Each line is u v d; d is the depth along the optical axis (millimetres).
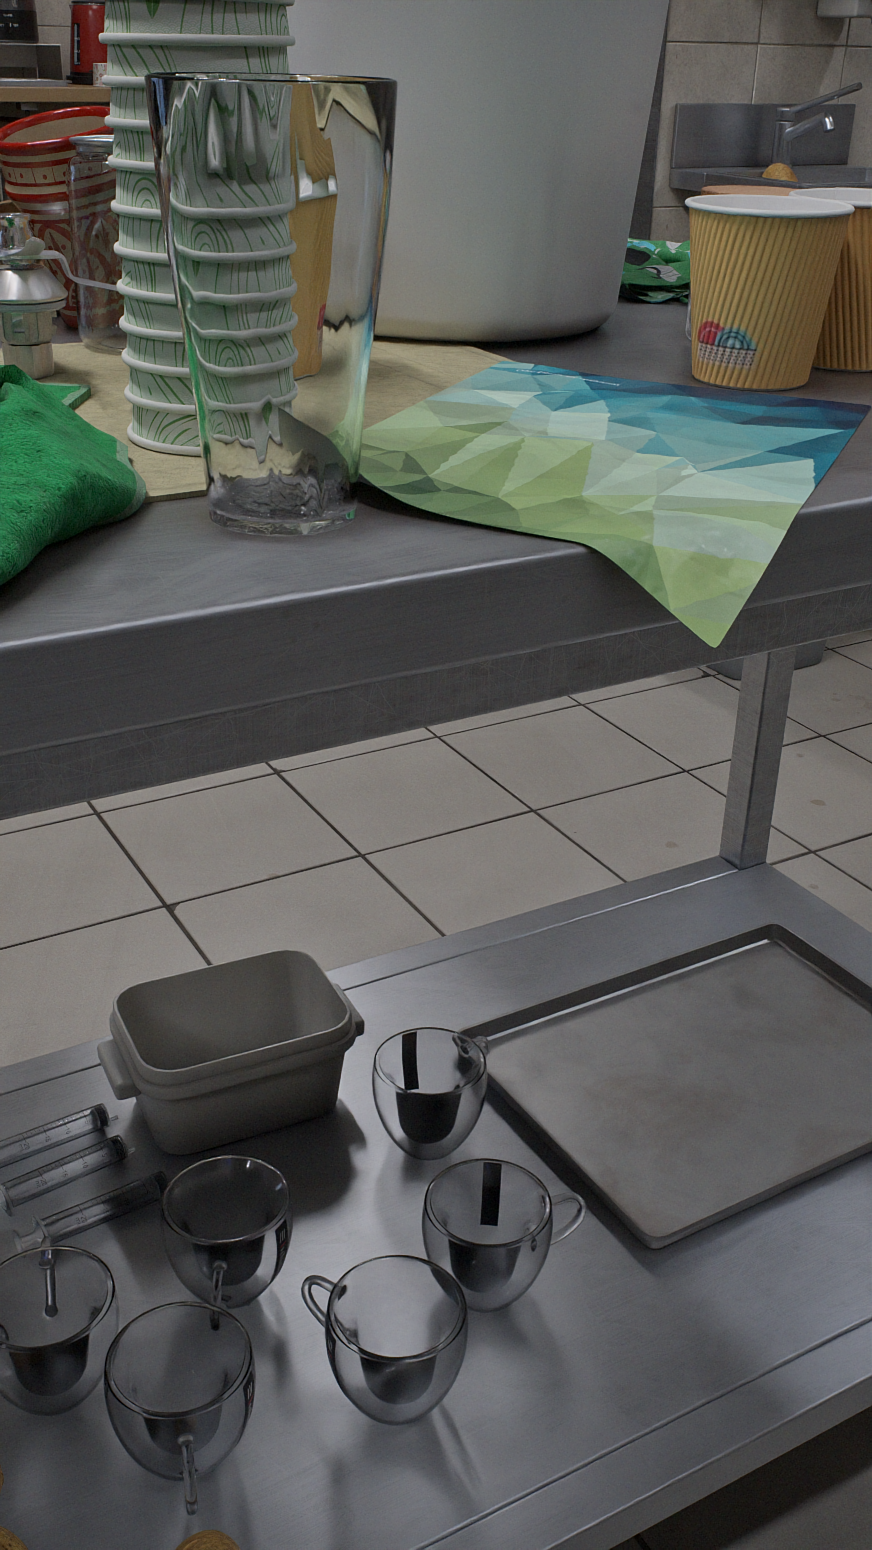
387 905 2009
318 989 1281
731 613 564
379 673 524
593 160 855
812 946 1470
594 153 853
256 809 2249
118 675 473
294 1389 999
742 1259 1116
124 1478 935
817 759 2452
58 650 459
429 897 2030
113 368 803
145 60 574
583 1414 987
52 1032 1738
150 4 565
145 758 541
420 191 836
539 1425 978
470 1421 979
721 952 1480
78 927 1944
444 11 788
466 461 644
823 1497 1205
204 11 564
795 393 798
